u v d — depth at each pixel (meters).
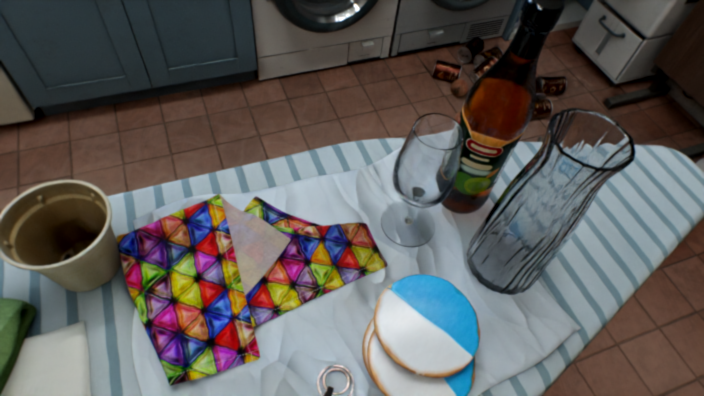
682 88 1.897
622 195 0.604
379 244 0.531
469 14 2.096
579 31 2.202
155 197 0.543
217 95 1.915
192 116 1.837
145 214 0.529
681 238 0.577
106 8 1.474
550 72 2.182
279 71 1.964
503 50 2.250
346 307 0.485
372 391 0.439
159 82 1.752
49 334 0.444
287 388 0.435
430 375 0.411
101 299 0.469
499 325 0.488
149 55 1.651
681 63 1.876
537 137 1.930
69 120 1.772
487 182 0.511
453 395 0.414
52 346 0.438
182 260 0.482
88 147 1.706
